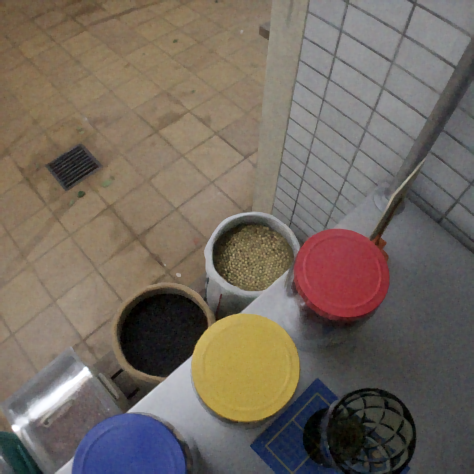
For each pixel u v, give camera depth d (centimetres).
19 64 208.6
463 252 65.2
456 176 59.9
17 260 151.9
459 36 45.6
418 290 61.7
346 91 66.9
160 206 165.9
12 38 220.7
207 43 218.6
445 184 62.7
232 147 182.0
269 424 51.8
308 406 52.8
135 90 198.5
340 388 54.3
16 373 131.4
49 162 175.4
